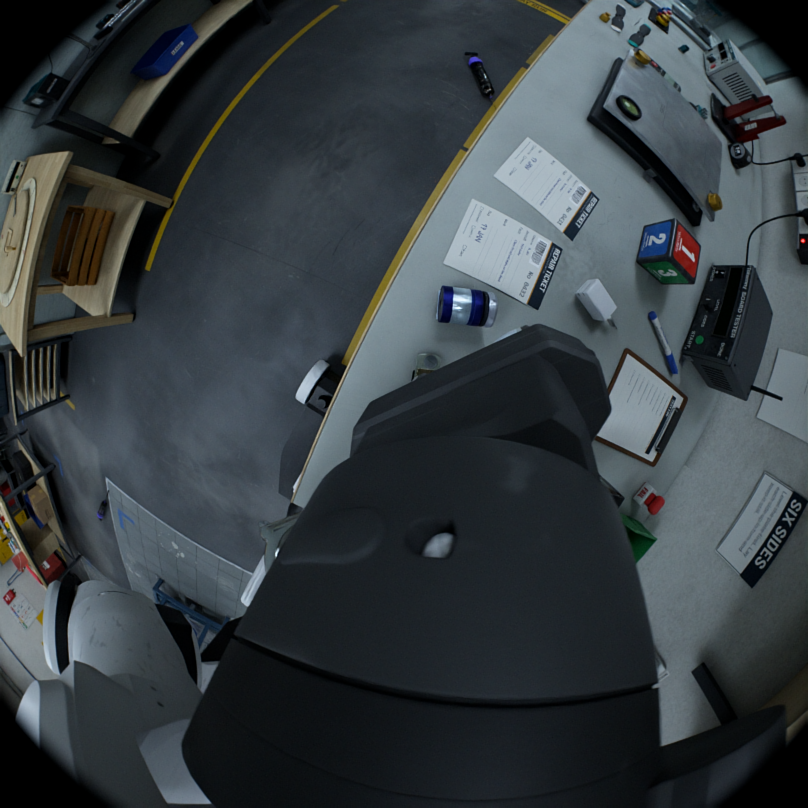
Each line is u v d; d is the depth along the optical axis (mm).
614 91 196
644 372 403
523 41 673
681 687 194
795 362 229
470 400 94
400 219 1080
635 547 489
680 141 213
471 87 841
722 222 307
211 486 1436
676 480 490
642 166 285
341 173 995
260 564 513
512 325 379
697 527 384
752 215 283
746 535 260
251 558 1619
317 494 57
